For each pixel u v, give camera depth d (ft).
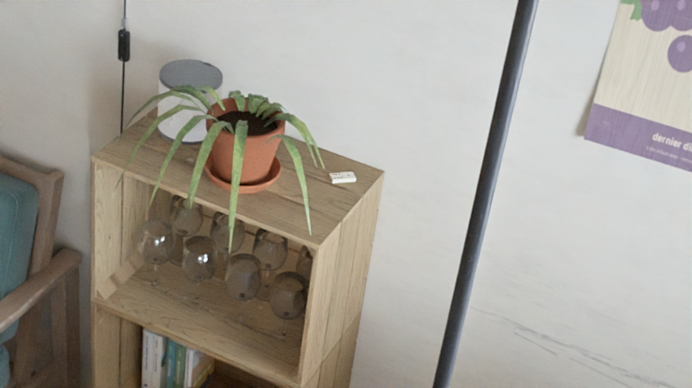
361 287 8.166
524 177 7.293
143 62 8.188
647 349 7.507
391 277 8.145
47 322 10.044
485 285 7.824
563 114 6.968
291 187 7.435
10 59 8.735
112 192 7.801
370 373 8.673
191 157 7.576
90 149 8.823
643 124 6.755
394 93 7.412
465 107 7.236
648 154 6.823
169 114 6.860
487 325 7.979
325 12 7.347
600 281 7.416
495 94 7.102
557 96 6.928
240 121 6.902
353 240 7.586
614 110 6.789
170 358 8.782
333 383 8.353
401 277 8.106
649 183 6.939
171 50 8.028
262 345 7.893
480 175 1.193
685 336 7.337
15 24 8.544
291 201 7.339
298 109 7.799
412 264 8.009
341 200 7.384
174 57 8.046
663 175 6.875
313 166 7.661
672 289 7.216
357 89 7.519
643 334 7.466
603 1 6.526
